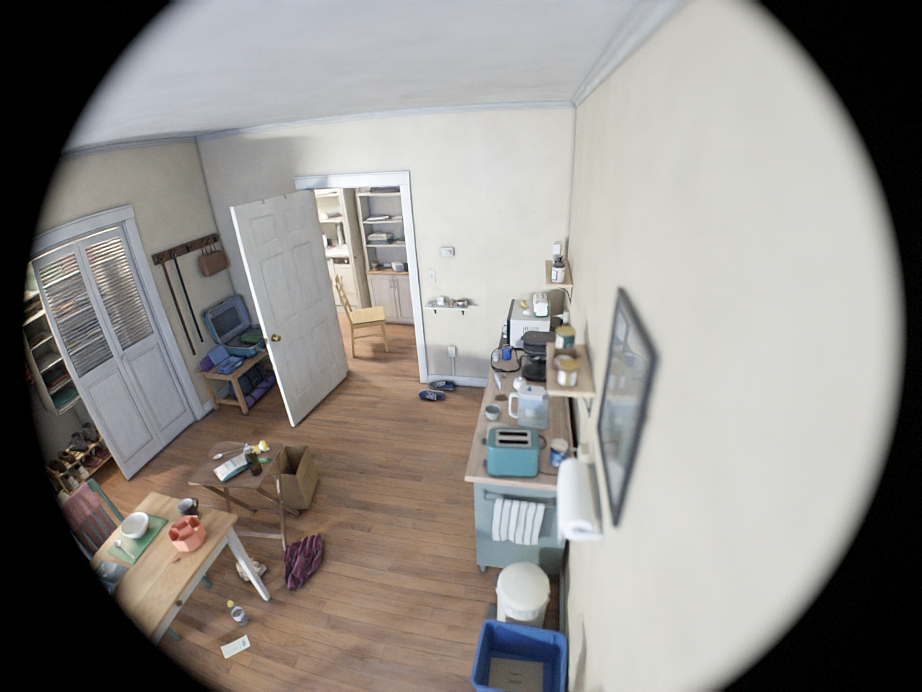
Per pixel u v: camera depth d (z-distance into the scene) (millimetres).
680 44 637
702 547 500
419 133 3070
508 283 3504
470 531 2533
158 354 3230
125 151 2700
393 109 2963
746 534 393
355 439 3396
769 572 335
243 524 2586
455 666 1787
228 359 3688
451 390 4014
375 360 4646
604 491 1231
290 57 1087
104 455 2906
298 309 3465
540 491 1845
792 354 345
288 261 3278
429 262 3554
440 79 1718
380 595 2145
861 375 249
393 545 2451
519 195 3148
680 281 670
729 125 475
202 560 1578
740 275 456
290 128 3225
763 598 334
